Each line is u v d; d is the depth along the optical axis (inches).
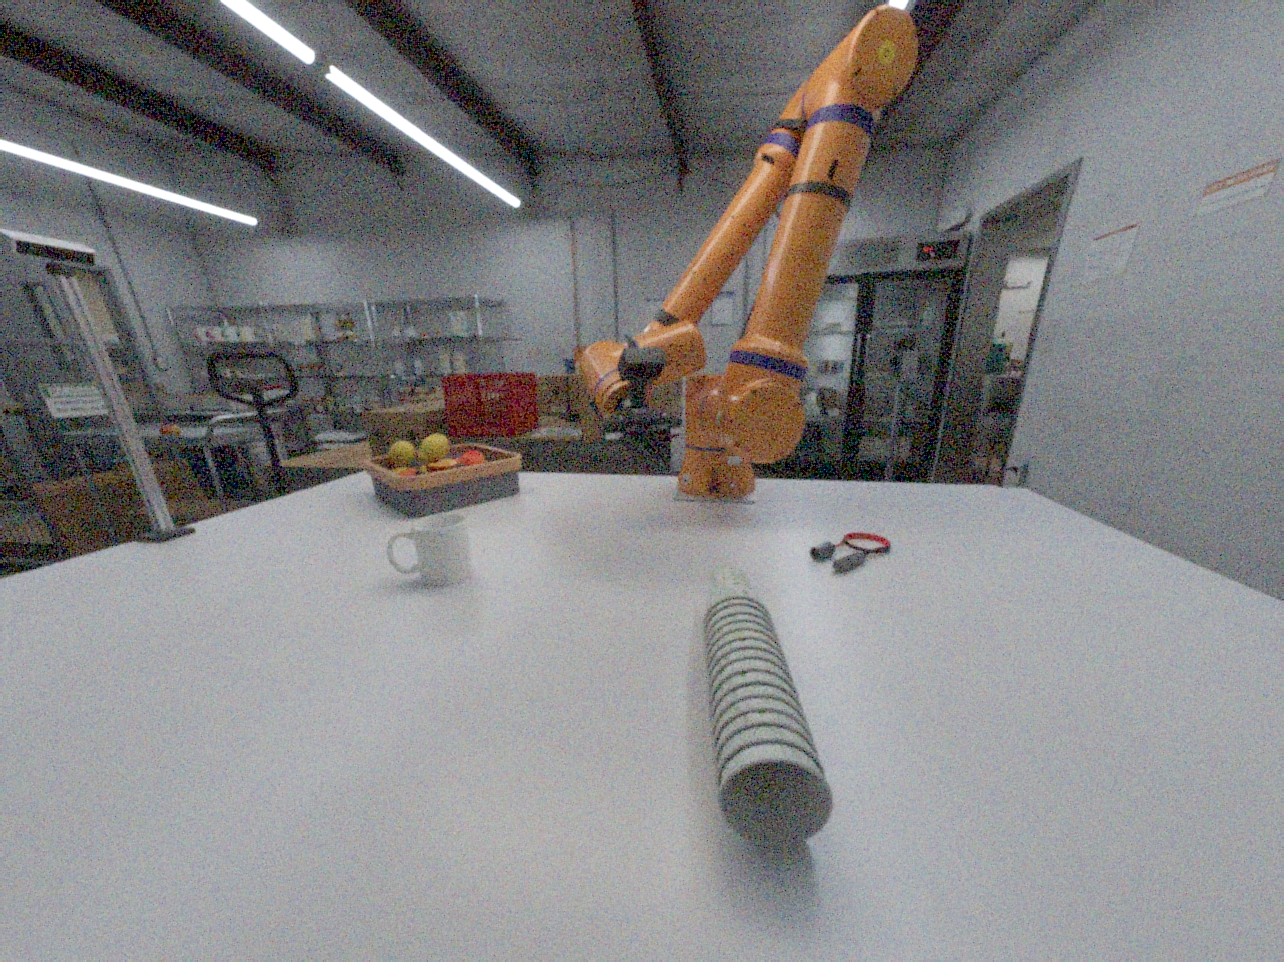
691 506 43.32
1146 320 83.69
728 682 16.14
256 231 220.18
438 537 28.34
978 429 160.85
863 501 43.54
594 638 23.51
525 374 90.01
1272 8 69.80
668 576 29.87
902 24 30.24
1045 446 106.72
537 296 204.66
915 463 164.45
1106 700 18.81
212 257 228.16
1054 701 18.73
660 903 12.14
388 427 89.46
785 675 16.70
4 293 164.94
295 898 12.67
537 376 112.94
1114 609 25.10
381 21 107.13
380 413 88.90
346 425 241.87
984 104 138.60
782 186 37.81
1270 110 68.83
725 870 12.85
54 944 12.24
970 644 22.28
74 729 18.94
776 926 11.64
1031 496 43.83
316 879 13.06
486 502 46.00
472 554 33.91
